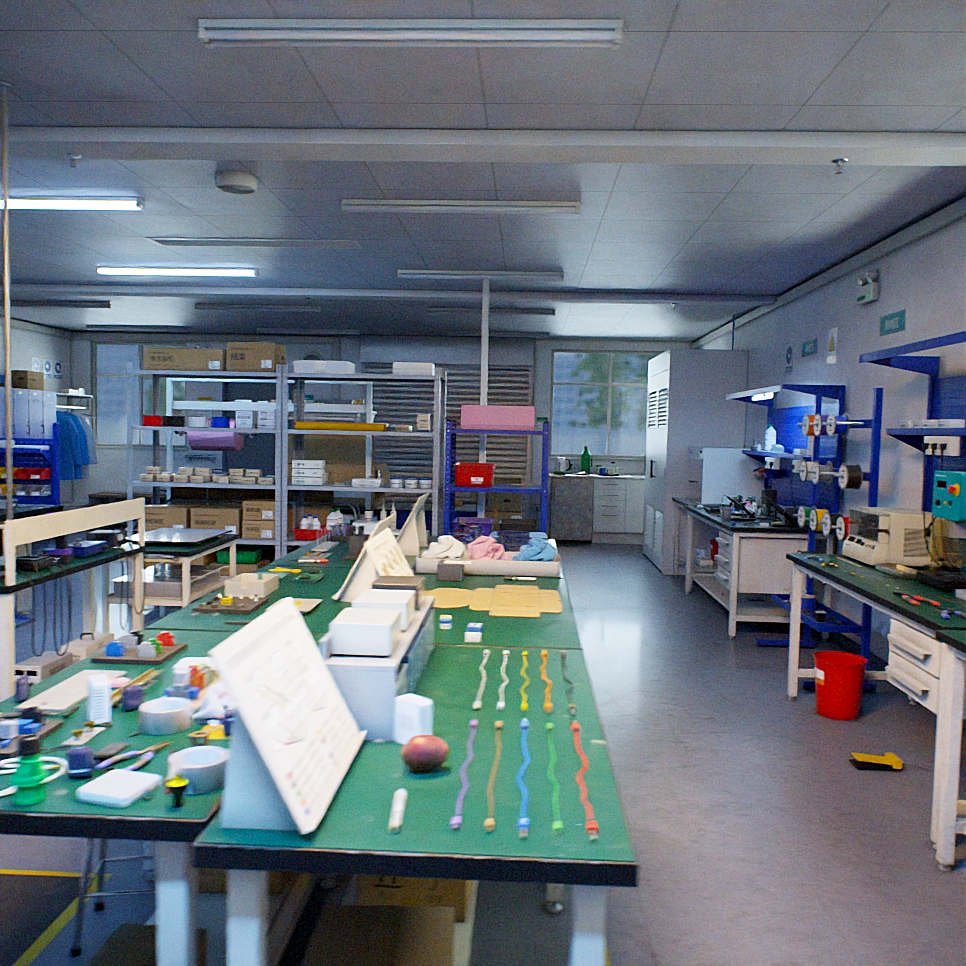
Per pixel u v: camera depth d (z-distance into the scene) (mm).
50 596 7105
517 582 3760
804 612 5446
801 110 3313
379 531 3376
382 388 11781
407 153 3738
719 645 5943
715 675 5197
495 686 2224
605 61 2914
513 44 2689
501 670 2373
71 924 2479
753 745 4034
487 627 2888
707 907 2641
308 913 2561
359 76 3084
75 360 11982
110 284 7859
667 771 3700
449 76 3066
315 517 6776
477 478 6620
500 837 1398
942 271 4656
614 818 1477
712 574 7959
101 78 3152
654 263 6344
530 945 2426
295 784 1407
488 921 2540
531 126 3551
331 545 4718
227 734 1811
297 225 5391
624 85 3112
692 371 8763
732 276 6793
